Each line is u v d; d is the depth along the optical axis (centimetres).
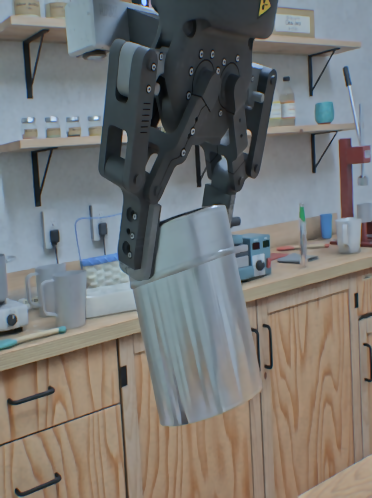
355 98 340.8
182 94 33.3
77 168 239.4
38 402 168.6
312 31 287.7
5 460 163.5
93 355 178.5
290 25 279.4
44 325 184.9
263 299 218.6
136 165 31.6
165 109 34.4
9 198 223.3
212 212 36.0
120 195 251.6
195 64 33.5
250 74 38.1
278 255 269.2
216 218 36.2
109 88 31.6
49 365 170.2
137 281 36.3
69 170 237.4
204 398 34.8
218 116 36.5
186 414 35.1
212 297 35.2
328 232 313.4
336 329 244.6
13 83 222.7
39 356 165.5
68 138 211.4
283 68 306.0
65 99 235.3
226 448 211.1
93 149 243.3
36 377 168.0
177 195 269.1
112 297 190.3
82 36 35.8
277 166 305.8
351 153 284.8
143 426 190.0
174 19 32.4
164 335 35.4
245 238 226.2
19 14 207.2
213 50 34.4
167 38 32.8
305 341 233.7
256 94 39.8
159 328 35.6
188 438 200.9
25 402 162.6
